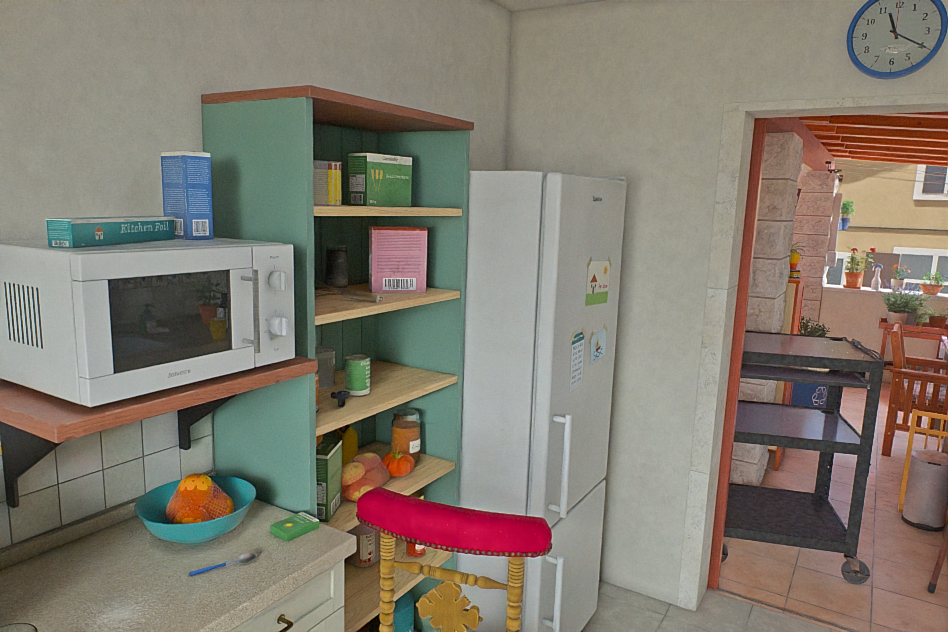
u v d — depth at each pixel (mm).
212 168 1672
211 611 1265
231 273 1320
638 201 2723
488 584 1507
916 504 3644
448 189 2110
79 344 1100
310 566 1440
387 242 2006
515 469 2166
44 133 1368
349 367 1902
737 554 3311
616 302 2499
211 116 1649
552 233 1987
